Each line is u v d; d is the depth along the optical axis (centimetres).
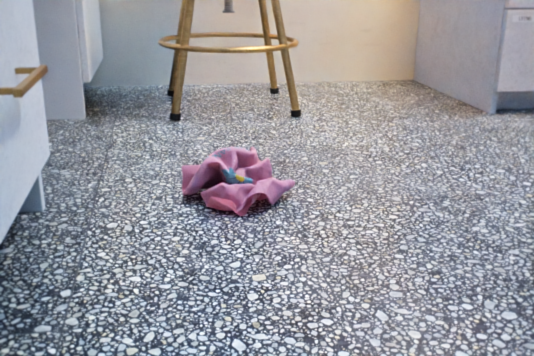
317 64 202.1
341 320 66.2
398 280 74.9
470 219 93.5
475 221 92.7
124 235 86.1
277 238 85.9
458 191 105.2
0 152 64.1
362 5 198.5
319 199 100.6
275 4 149.6
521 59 156.7
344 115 158.0
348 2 197.3
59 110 148.8
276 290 72.1
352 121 152.0
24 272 75.4
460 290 72.7
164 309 67.8
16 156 71.0
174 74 174.9
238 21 192.7
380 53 205.0
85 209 95.1
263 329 64.3
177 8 188.0
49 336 62.6
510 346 62.1
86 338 62.3
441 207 98.0
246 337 62.9
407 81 206.9
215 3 189.6
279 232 87.9
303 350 60.9
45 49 143.7
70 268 76.6
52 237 85.2
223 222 91.0
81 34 144.9
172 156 122.0
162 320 65.7
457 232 88.8
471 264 79.2
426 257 80.9
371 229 89.3
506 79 157.8
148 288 72.1
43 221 90.4
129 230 87.8
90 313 66.8
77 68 146.4
